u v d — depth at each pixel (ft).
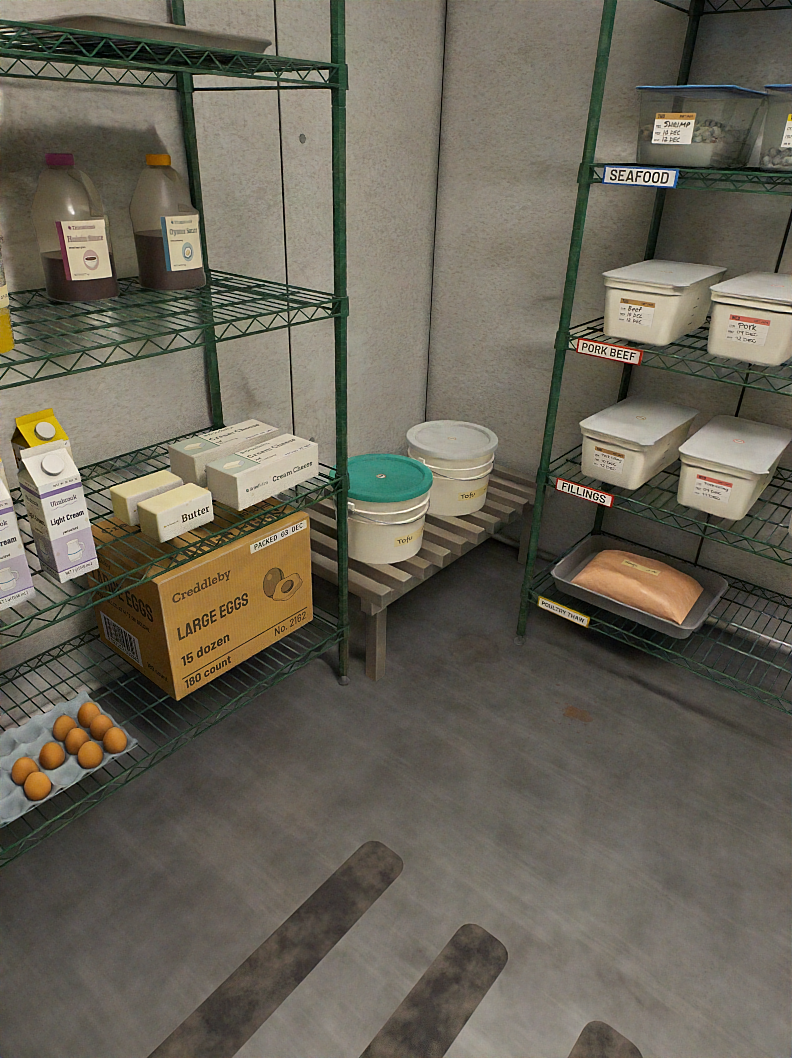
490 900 4.390
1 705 5.339
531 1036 3.729
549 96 6.189
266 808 4.940
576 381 6.999
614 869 4.603
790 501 6.125
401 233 7.041
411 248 7.232
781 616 6.538
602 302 6.547
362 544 5.867
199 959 4.026
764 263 5.605
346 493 5.202
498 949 4.123
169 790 5.050
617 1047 3.693
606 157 6.071
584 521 7.521
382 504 5.628
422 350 7.948
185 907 4.293
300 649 6.476
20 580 3.592
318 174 5.998
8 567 3.521
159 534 4.174
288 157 5.707
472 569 7.770
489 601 7.240
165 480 4.488
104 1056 3.591
